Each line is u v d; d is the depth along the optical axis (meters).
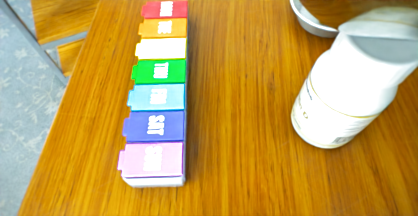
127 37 0.277
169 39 0.240
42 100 1.123
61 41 0.982
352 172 0.203
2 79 1.181
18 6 1.428
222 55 0.263
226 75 0.251
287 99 0.236
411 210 0.189
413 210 0.189
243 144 0.215
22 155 1.000
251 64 0.257
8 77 1.186
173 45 0.236
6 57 1.246
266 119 0.227
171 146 0.188
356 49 0.136
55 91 1.145
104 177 0.203
